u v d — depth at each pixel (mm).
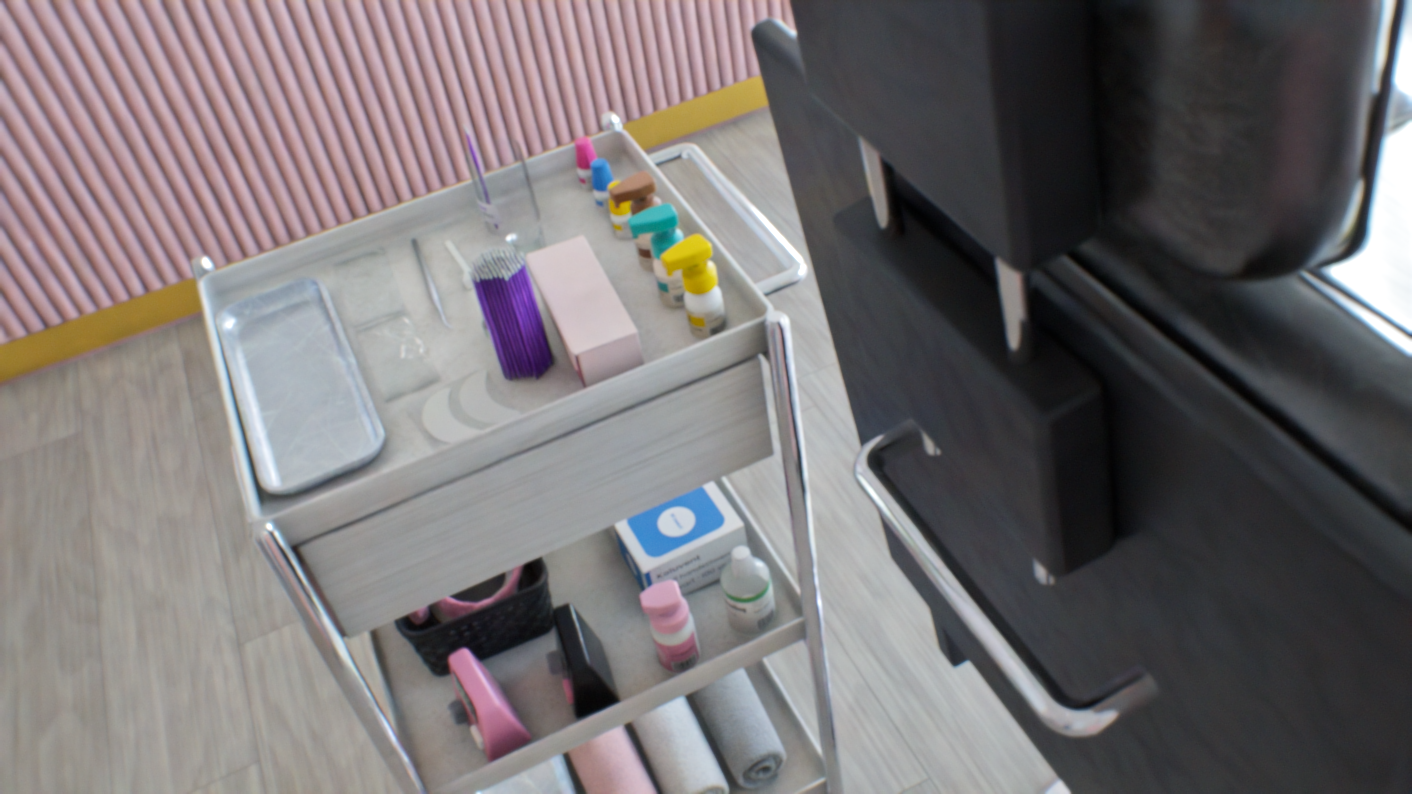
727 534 1199
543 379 929
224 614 1863
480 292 884
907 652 1641
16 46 2015
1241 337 390
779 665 1655
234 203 2323
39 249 2234
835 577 1748
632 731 1459
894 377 548
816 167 606
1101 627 553
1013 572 638
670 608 1099
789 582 1185
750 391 939
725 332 895
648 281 998
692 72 2563
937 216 490
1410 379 356
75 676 1818
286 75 2217
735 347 905
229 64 2170
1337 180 316
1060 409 418
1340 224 330
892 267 486
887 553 1766
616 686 1158
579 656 1100
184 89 2168
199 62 2144
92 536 2027
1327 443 363
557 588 1254
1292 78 293
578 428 894
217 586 1906
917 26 353
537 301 1000
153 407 2249
